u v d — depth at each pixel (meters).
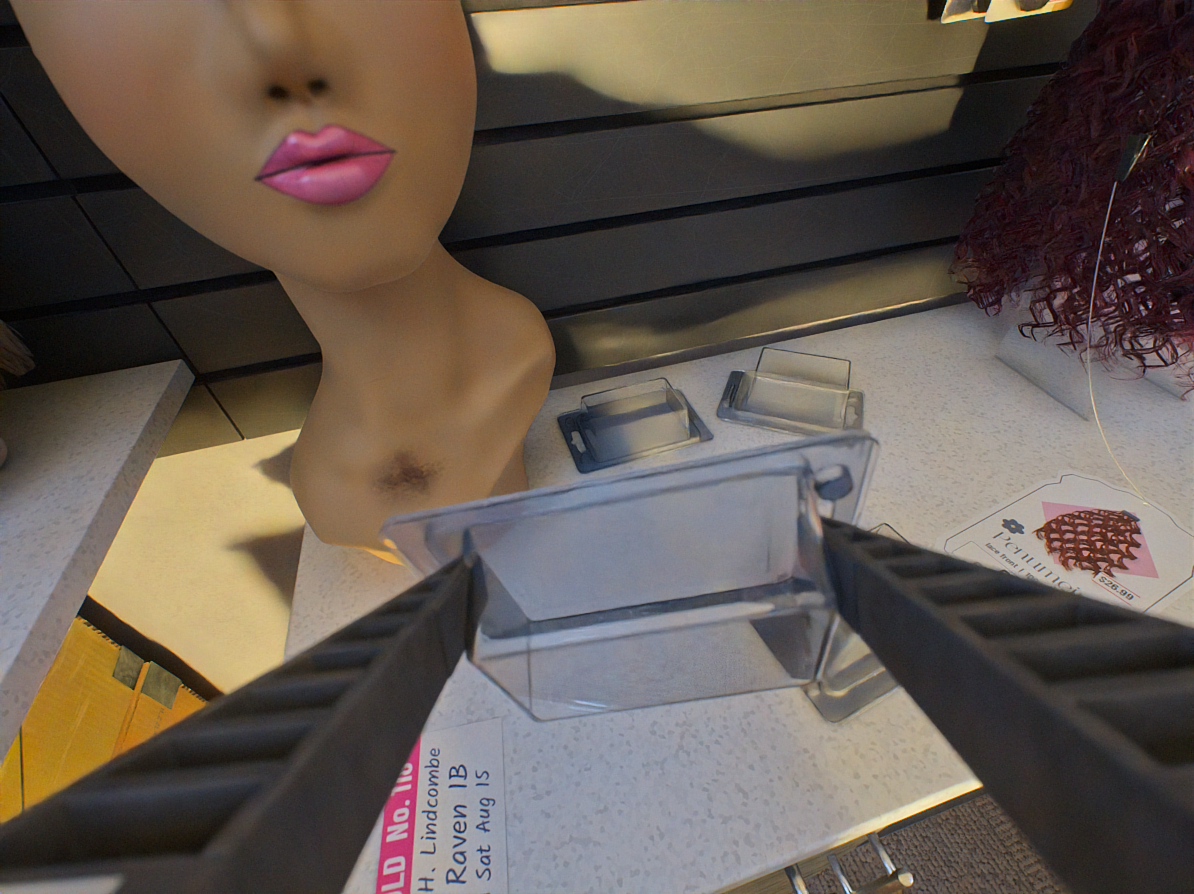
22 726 0.470
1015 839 0.931
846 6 0.399
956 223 0.566
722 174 0.457
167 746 0.073
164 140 0.159
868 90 0.456
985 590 0.088
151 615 0.630
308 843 0.063
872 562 0.099
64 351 0.400
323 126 0.160
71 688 0.525
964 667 0.071
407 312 0.280
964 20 0.430
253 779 0.062
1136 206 0.364
